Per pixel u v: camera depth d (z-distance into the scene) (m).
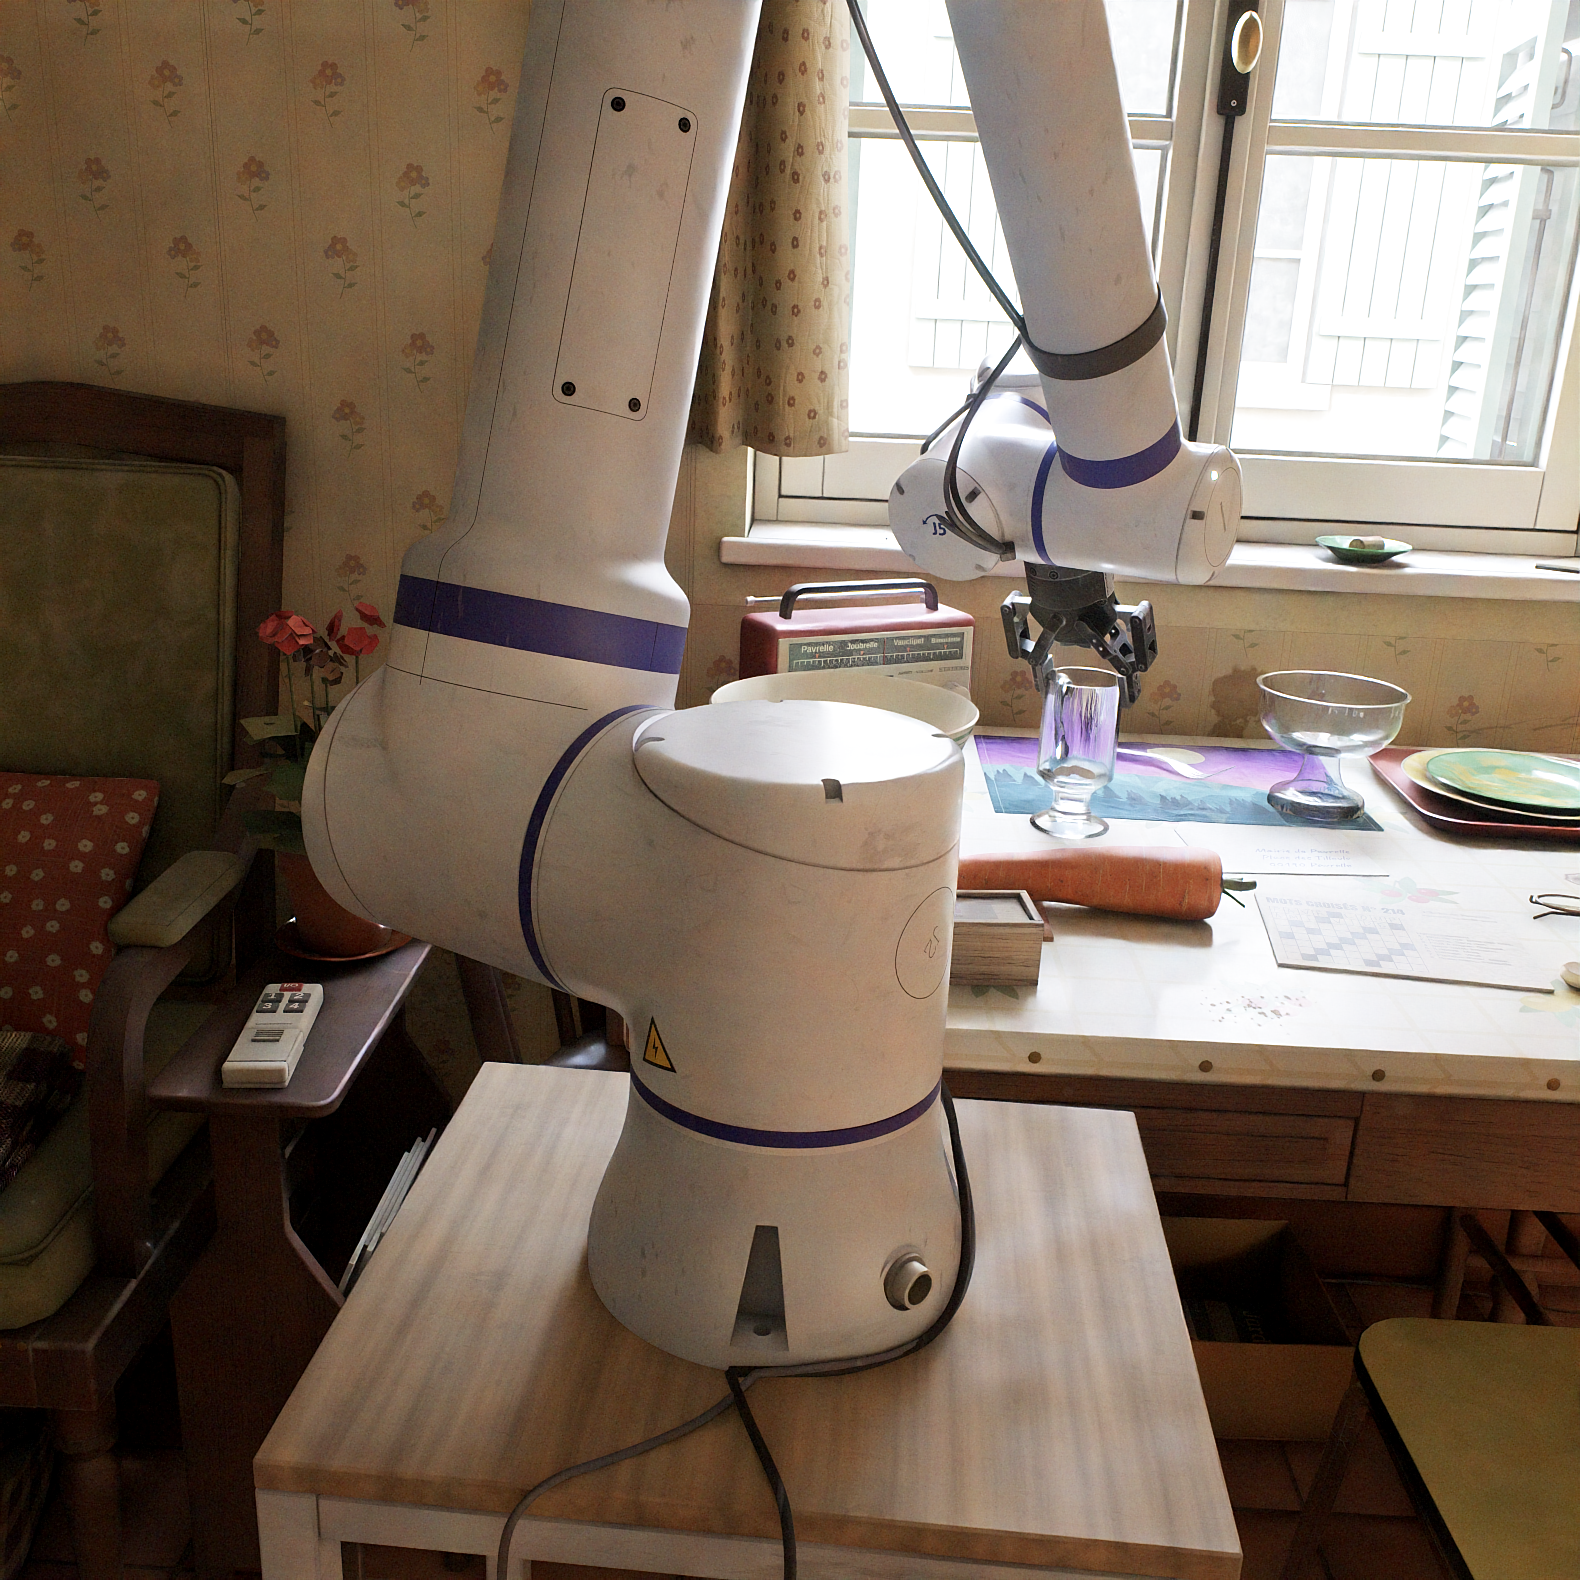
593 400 0.792
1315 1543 1.310
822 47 1.584
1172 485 1.091
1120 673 1.404
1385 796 1.622
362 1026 1.452
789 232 1.627
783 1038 0.706
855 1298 0.738
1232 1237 1.988
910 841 0.695
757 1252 0.748
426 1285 0.793
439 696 0.793
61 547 1.719
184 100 1.699
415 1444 0.685
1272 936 1.242
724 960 0.700
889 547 1.799
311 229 1.736
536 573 0.780
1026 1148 0.944
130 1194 1.379
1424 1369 1.204
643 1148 0.765
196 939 1.494
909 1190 0.758
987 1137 0.954
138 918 1.401
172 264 1.753
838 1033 0.708
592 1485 0.666
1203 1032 1.080
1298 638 1.842
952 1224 0.789
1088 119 0.889
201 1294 1.394
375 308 1.760
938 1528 0.652
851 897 0.688
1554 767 1.648
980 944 1.128
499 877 0.770
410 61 1.680
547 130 0.785
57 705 1.743
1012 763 1.679
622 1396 0.720
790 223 1.624
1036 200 0.926
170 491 1.718
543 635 0.783
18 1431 1.684
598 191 0.780
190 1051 1.392
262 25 1.674
